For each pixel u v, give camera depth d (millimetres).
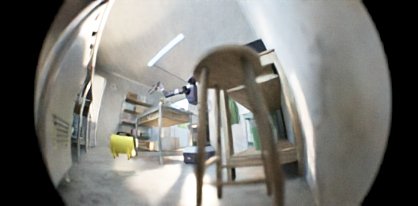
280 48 513
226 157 724
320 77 182
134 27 1626
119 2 941
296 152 485
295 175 473
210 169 1094
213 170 1042
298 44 249
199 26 1987
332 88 136
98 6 154
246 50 351
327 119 179
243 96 1074
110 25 1295
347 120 90
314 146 289
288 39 319
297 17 167
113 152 1146
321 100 205
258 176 668
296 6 139
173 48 2482
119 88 2947
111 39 1636
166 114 1689
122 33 1635
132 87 3418
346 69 75
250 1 600
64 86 133
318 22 100
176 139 1781
